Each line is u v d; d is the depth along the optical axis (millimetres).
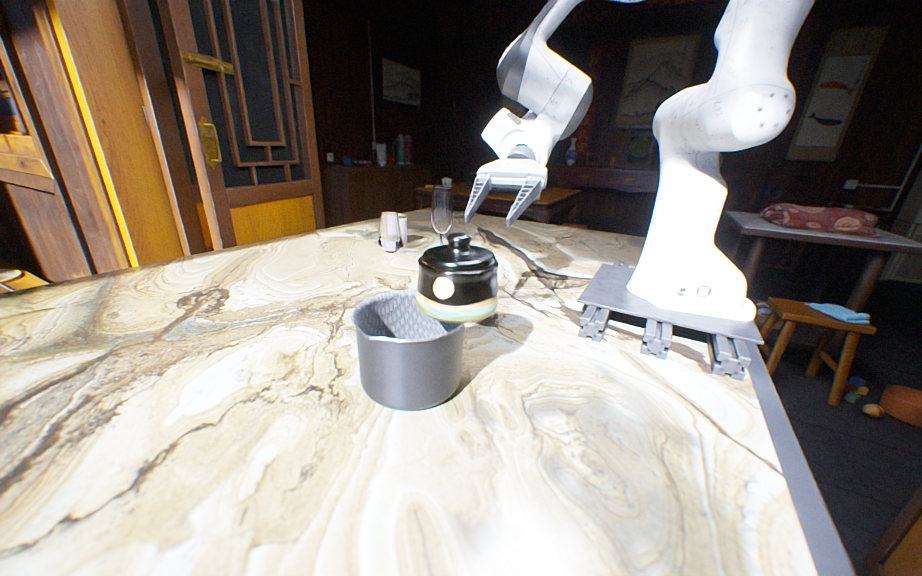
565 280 928
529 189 557
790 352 2213
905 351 2286
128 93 1049
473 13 4886
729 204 4210
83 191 1213
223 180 1147
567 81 609
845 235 1955
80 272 1492
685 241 648
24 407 424
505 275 945
